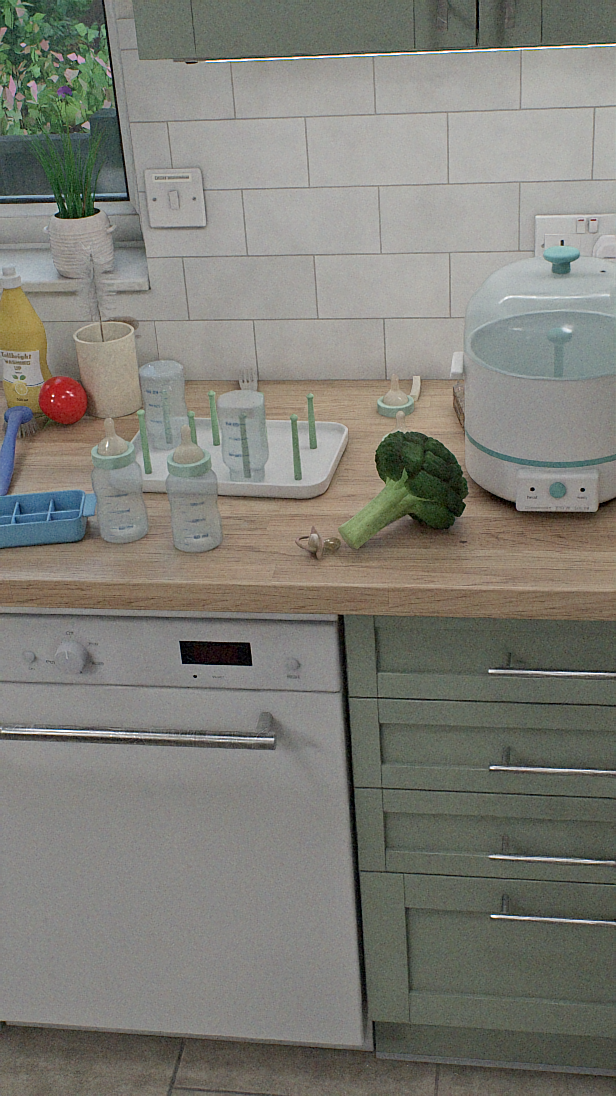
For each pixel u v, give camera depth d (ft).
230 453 6.047
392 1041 7.041
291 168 6.630
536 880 6.116
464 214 6.618
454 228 6.658
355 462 6.291
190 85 6.508
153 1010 6.822
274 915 6.393
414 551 5.559
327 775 5.947
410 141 6.488
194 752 5.991
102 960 6.702
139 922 6.541
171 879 6.376
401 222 6.681
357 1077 7.017
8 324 6.799
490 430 5.690
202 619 5.671
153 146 6.675
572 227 6.548
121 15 6.424
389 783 5.963
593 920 5.998
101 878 6.437
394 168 6.560
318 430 6.541
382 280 6.836
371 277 6.836
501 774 5.852
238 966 6.589
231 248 6.867
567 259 5.511
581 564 5.389
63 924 6.620
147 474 6.284
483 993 6.525
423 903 6.270
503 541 5.583
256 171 6.662
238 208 6.763
